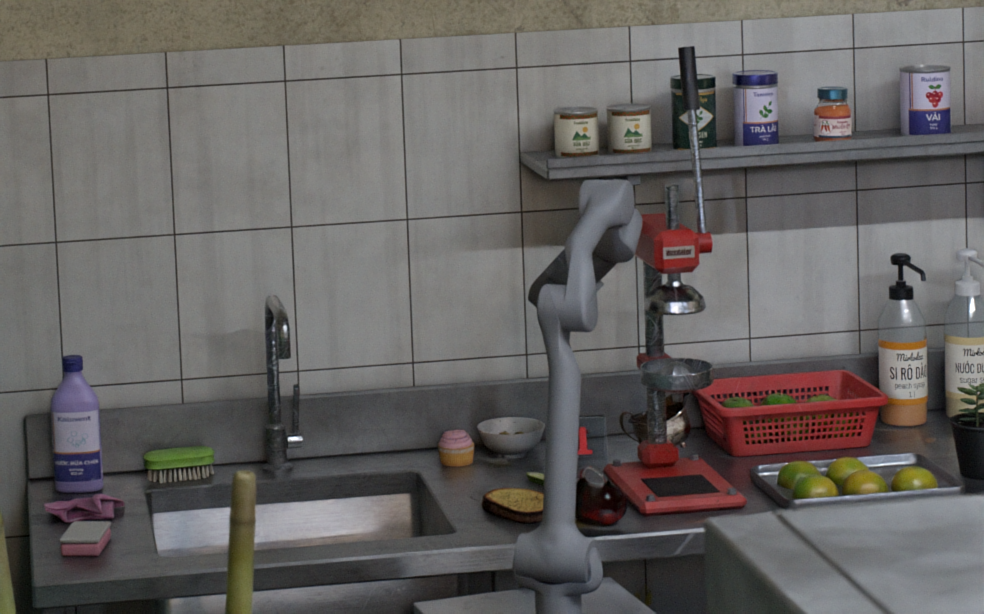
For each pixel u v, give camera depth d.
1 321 3.983
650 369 3.750
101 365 4.011
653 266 3.677
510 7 4.047
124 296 4.005
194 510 3.925
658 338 3.815
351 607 3.582
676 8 4.083
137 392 4.023
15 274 3.979
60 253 3.985
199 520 3.928
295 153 4.020
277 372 3.975
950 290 4.189
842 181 4.146
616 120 3.962
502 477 3.893
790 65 4.115
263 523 3.942
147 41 3.974
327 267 4.044
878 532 1.898
